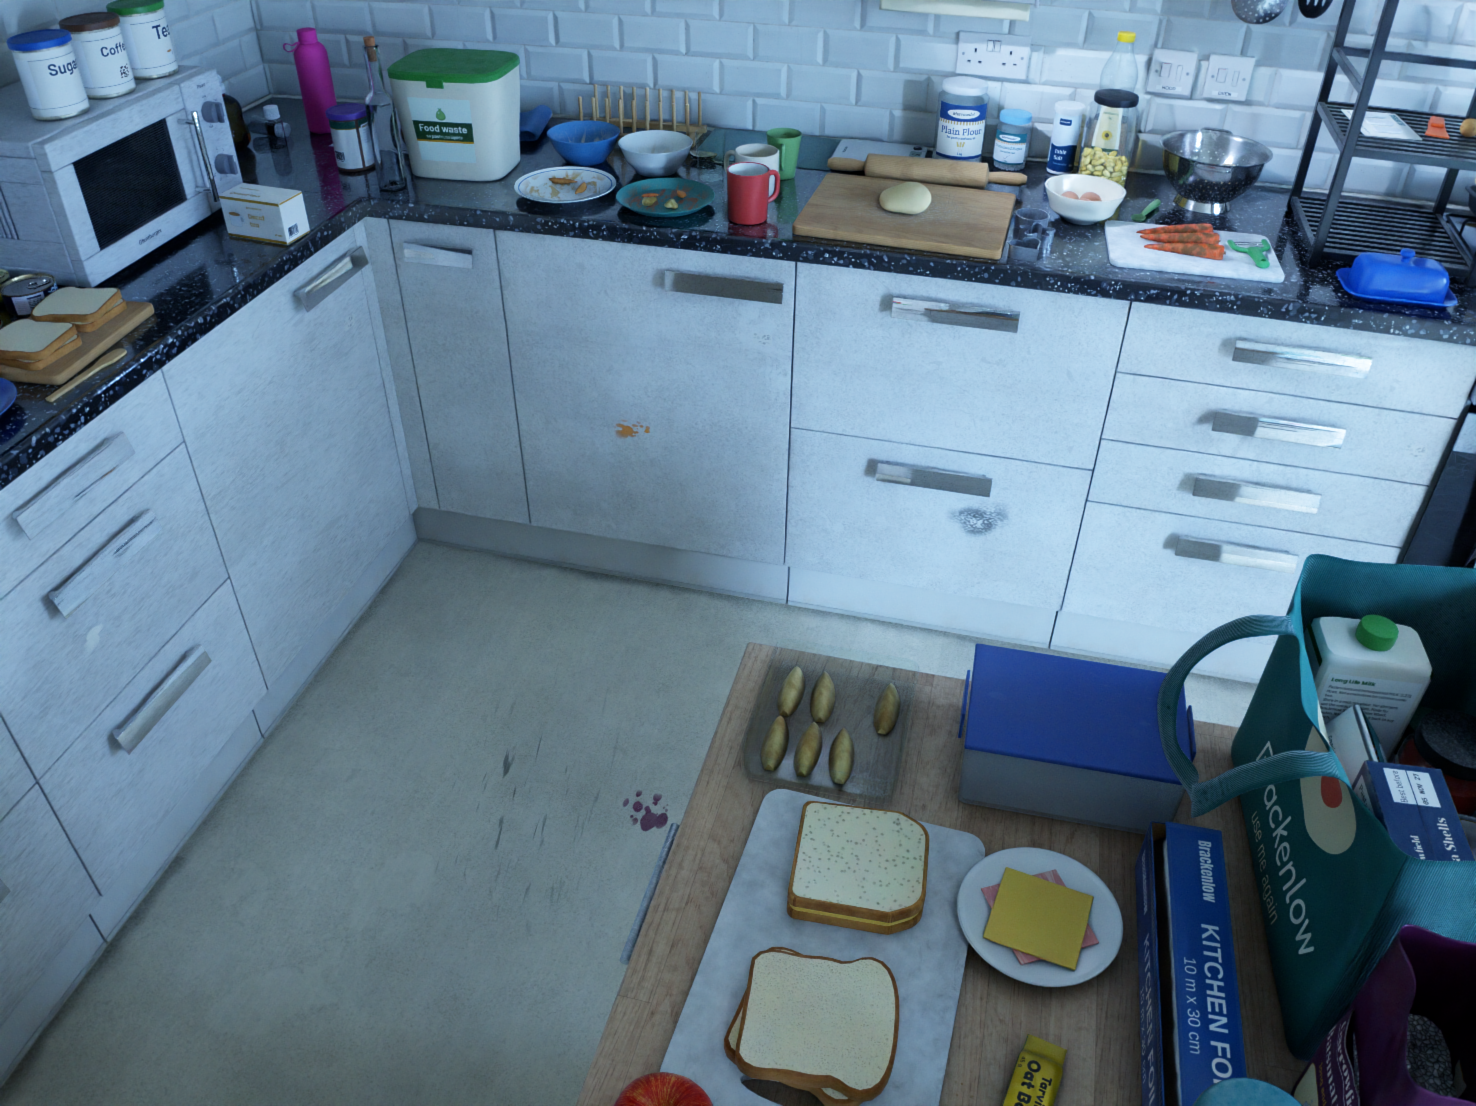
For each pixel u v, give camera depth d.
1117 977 0.894
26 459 1.510
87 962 1.877
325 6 2.610
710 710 2.387
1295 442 2.022
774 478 2.393
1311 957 0.839
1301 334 1.936
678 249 2.136
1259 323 1.944
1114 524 2.254
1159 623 2.368
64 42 1.760
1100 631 2.486
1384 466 2.039
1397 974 0.679
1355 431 2.014
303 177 2.314
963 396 2.171
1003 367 2.115
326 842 2.102
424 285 2.322
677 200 2.201
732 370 2.263
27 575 1.574
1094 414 2.125
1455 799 0.891
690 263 2.147
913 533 2.388
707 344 2.242
